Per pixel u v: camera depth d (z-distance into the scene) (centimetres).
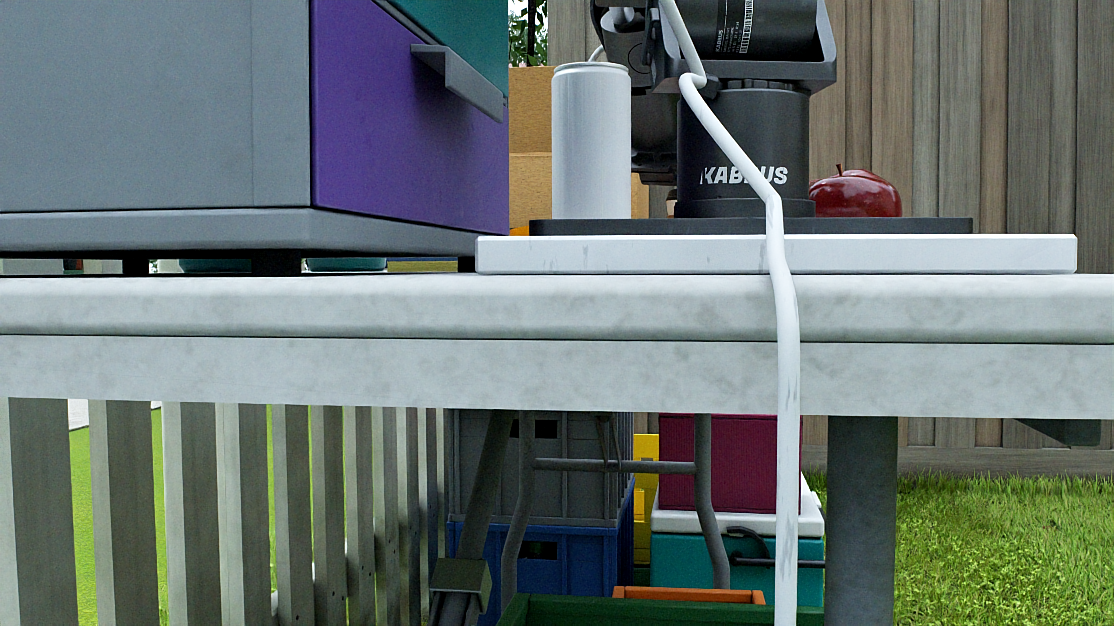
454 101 49.5
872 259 33.9
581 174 65.3
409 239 42.5
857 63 298.1
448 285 28.5
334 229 33.9
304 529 122.1
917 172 297.1
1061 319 25.8
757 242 34.2
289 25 31.3
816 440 305.0
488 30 57.1
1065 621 187.3
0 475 69.8
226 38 31.8
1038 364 26.1
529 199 123.0
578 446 160.3
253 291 29.4
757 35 44.0
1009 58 289.8
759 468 158.2
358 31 35.8
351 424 140.2
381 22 38.3
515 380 28.4
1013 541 232.1
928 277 26.8
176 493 93.4
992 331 26.1
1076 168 288.7
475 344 28.5
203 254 45.3
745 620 79.0
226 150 32.0
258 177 31.8
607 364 28.0
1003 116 292.2
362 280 29.2
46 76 32.9
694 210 42.7
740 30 43.8
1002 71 291.5
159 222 32.4
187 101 32.1
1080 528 253.5
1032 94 289.3
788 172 42.3
